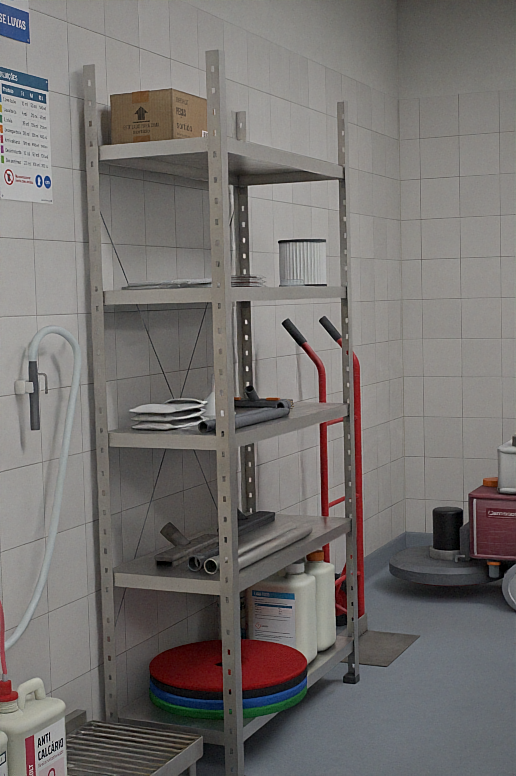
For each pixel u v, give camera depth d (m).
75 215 3.028
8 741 2.423
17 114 2.794
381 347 5.257
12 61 2.781
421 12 5.376
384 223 5.280
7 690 2.464
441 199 5.407
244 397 3.891
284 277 3.581
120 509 3.241
